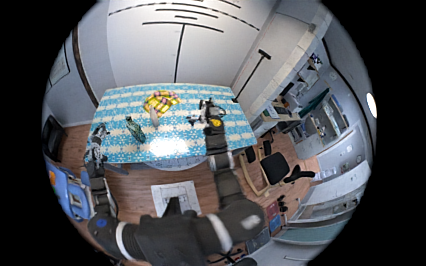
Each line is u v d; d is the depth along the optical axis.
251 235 0.106
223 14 0.518
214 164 0.326
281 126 1.637
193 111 0.802
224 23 0.605
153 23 0.458
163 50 0.727
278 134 2.220
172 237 0.079
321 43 0.552
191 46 0.774
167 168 1.193
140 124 0.612
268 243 0.744
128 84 0.886
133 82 0.895
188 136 0.680
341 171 1.178
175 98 0.814
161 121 0.675
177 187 0.723
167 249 0.062
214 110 0.410
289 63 0.563
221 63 1.020
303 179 1.727
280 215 1.137
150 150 0.553
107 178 0.799
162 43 0.662
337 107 0.947
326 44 0.487
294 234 0.559
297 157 2.049
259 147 1.645
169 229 0.100
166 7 0.363
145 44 0.604
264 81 0.868
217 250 0.089
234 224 0.131
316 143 1.522
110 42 0.392
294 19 0.301
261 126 1.296
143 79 0.920
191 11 0.457
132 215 0.697
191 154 0.622
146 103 0.678
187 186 0.760
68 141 0.577
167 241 0.072
